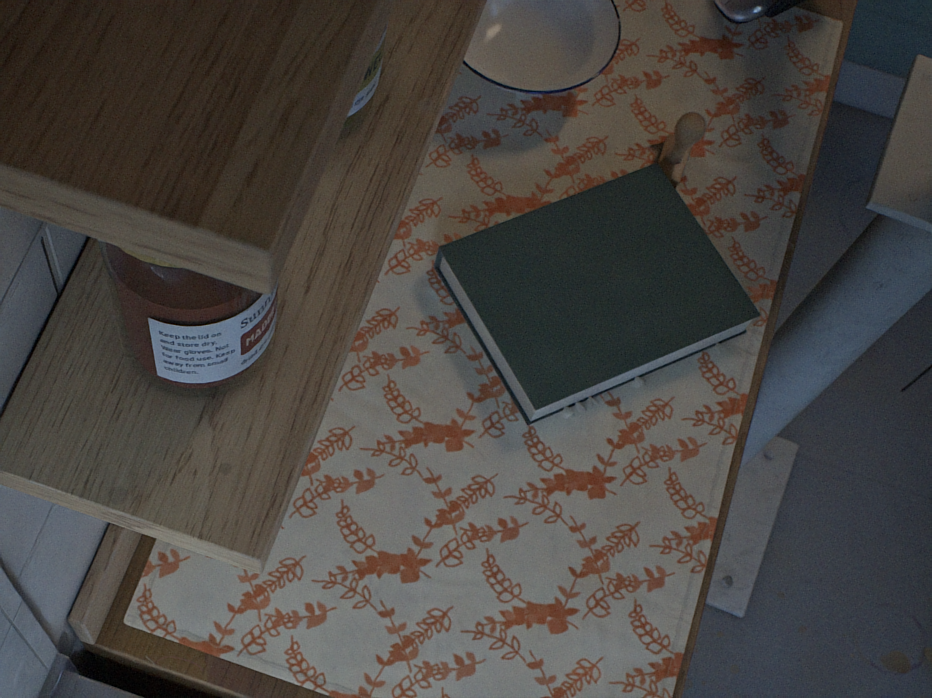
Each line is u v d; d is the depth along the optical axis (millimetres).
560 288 1091
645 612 1031
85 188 338
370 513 1048
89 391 638
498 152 1182
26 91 348
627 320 1083
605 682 1008
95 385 639
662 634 1025
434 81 717
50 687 913
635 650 1019
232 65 354
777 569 2025
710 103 1216
